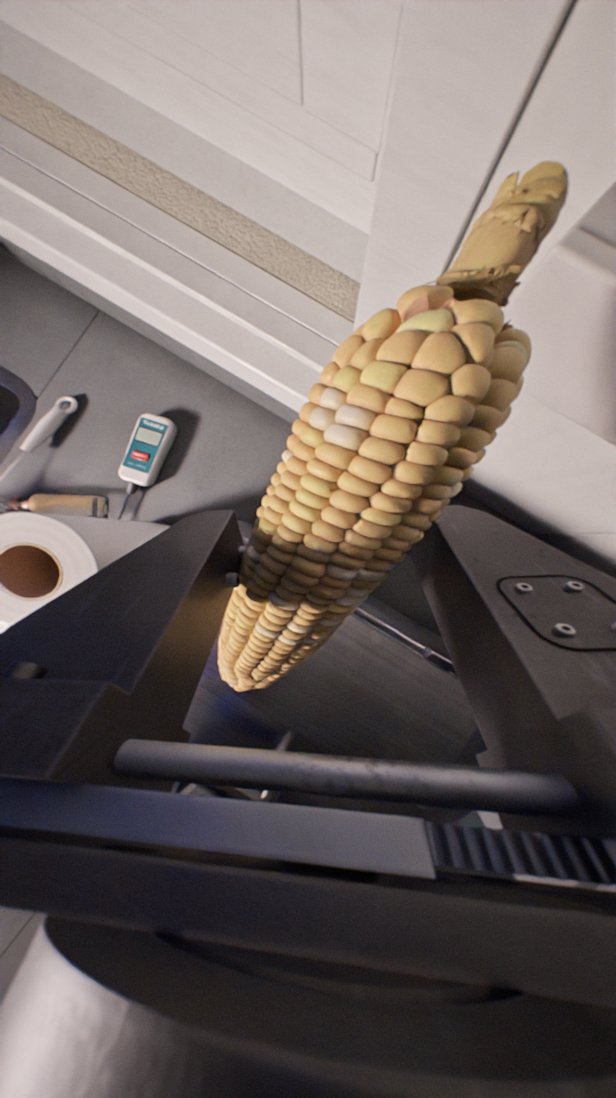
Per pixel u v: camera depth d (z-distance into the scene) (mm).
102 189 255
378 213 120
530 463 219
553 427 176
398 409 55
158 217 253
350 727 208
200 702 220
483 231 53
